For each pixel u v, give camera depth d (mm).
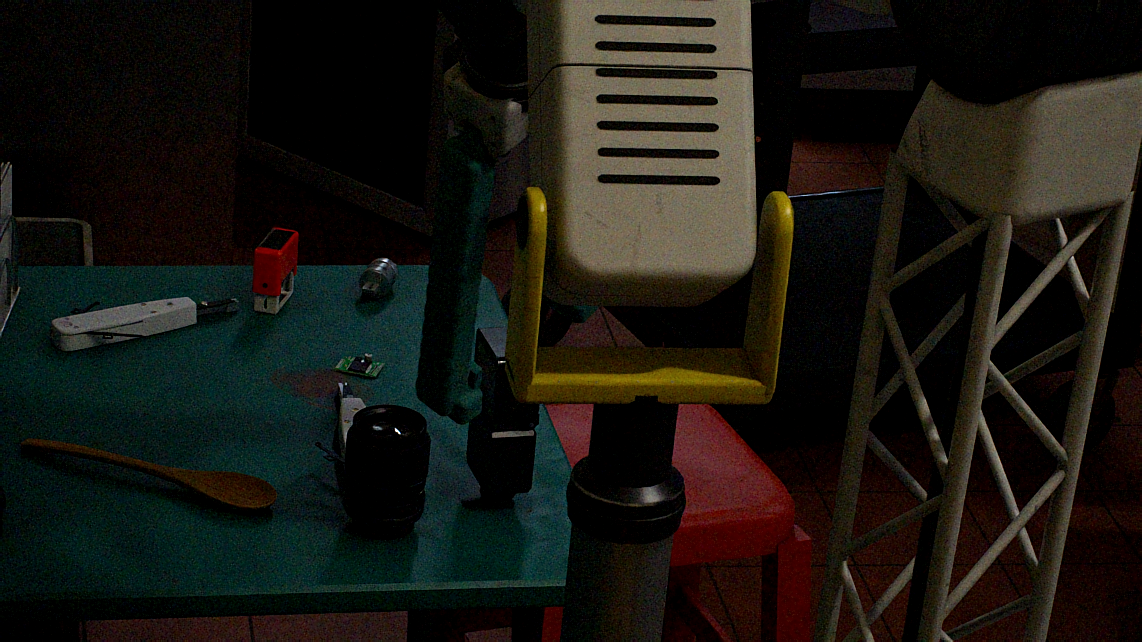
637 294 1426
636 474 1440
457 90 1981
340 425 2428
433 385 2176
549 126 1410
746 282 3742
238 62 3933
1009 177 1466
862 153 5173
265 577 2227
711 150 1406
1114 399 4345
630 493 1441
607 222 1391
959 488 1542
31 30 3863
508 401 2301
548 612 2906
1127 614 3762
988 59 1442
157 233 4019
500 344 2309
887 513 3952
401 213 4649
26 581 2189
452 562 2274
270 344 2596
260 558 2252
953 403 1570
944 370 3959
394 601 2239
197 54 3918
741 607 3688
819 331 3998
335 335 2625
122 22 3880
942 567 1563
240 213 4676
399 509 2280
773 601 3019
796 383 3854
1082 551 3905
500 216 4717
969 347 1511
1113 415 4154
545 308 4268
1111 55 1453
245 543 2271
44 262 3861
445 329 2124
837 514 1630
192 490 2323
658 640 1492
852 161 5133
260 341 2600
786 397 3856
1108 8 1427
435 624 3199
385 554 2276
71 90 3909
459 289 2089
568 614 1484
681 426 3128
